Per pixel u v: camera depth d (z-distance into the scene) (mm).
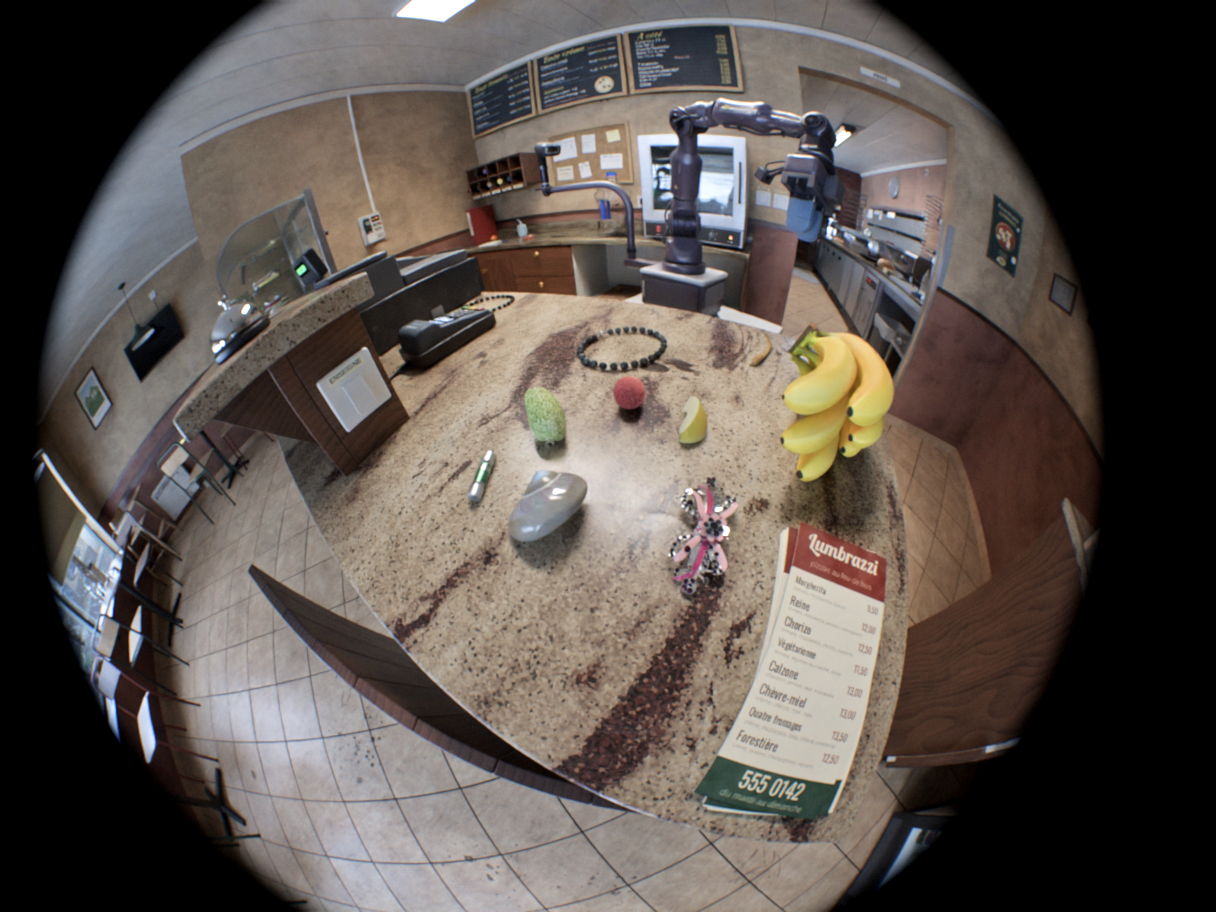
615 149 1296
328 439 278
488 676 162
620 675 156
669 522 232
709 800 78
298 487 310
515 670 164
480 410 367
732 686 136
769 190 1046
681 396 341
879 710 79
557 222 1869
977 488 692
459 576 218
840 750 69
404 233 1581
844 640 123
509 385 398
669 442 292
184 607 800
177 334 1055
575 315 547
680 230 631
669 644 166
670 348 422
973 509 694
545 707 145
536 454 302
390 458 326
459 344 504
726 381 353
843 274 2459
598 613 189
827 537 180
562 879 253
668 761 109
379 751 589
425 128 1225
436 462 311
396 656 492
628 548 221
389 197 1350
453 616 194
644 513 241
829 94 616
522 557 226
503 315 600
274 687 669
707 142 787
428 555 233
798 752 82
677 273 700
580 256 1640
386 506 275
